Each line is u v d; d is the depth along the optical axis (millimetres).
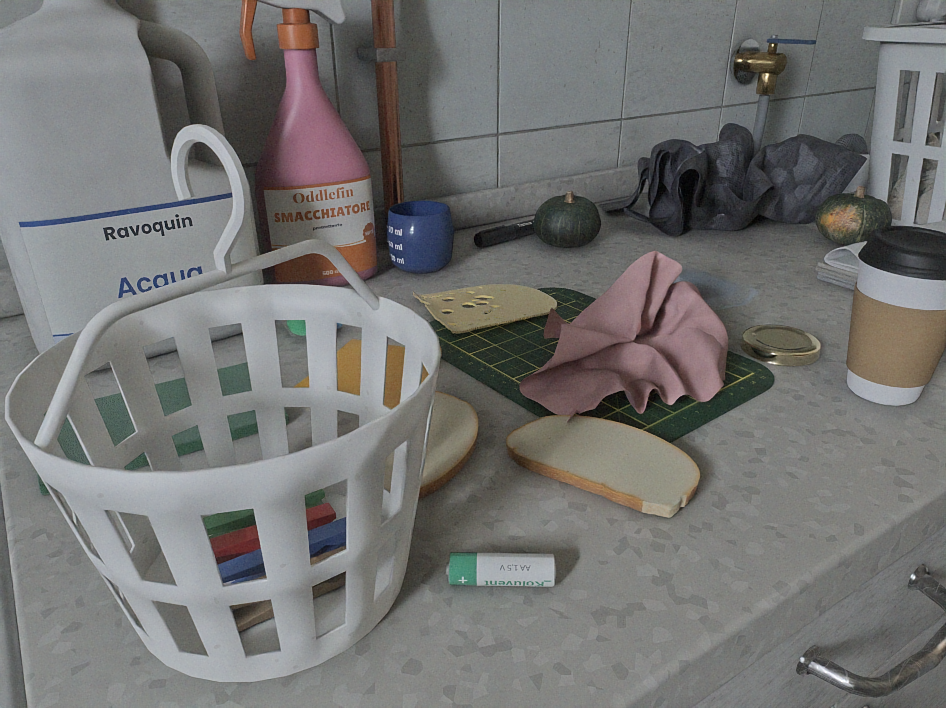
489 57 806
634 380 503
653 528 368
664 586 332
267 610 309
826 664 437
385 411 361
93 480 224
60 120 456
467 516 378
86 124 465
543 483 403
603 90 914
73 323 504
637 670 291
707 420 458
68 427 445
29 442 235
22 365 539
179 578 248
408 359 338
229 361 542
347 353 546
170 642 277
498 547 356
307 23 591
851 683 428
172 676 290
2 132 445
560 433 431
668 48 949
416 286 682
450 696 281
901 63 833
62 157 463
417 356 329
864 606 472
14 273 508
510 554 331
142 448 344
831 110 1199
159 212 510
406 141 787
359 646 302
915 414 467
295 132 614
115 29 474
